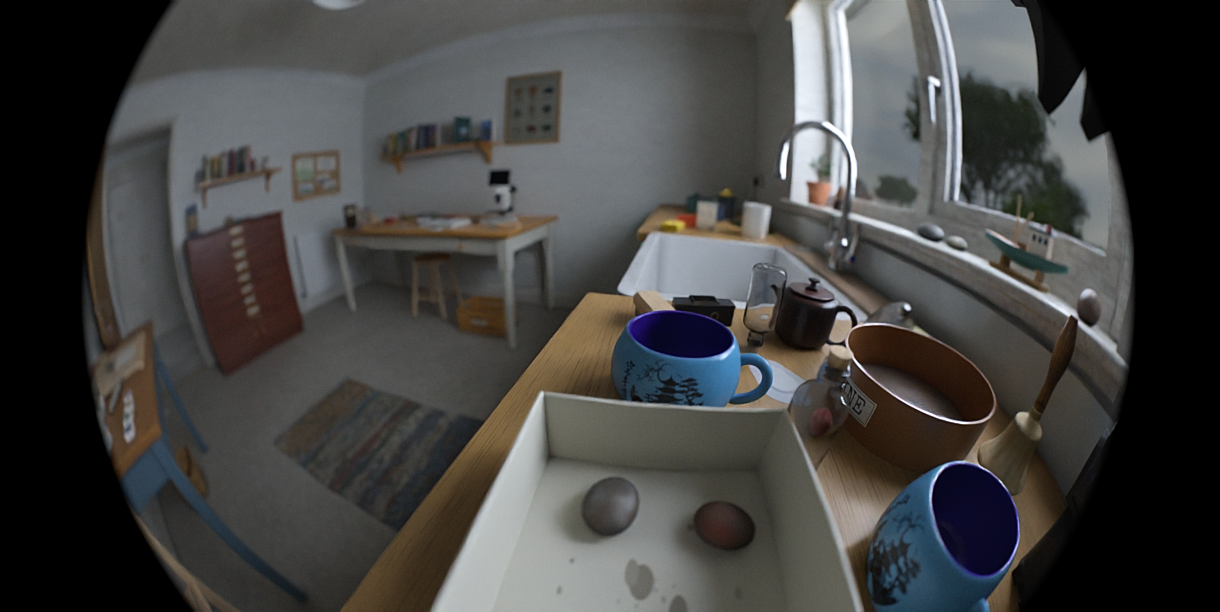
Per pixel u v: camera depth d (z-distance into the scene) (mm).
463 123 2237
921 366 263
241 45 629
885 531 91
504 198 2077
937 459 138
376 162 2653
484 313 2125
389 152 2390
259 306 1462
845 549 115
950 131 412
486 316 2131
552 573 121
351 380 1492
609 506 147
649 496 173
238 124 1122
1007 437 103
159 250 963
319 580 433
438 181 2576
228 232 1118
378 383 1521
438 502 155
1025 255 180
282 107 1519
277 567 368
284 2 573
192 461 378
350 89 2220
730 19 1613
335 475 877
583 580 118
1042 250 145
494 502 113
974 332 256
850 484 162
